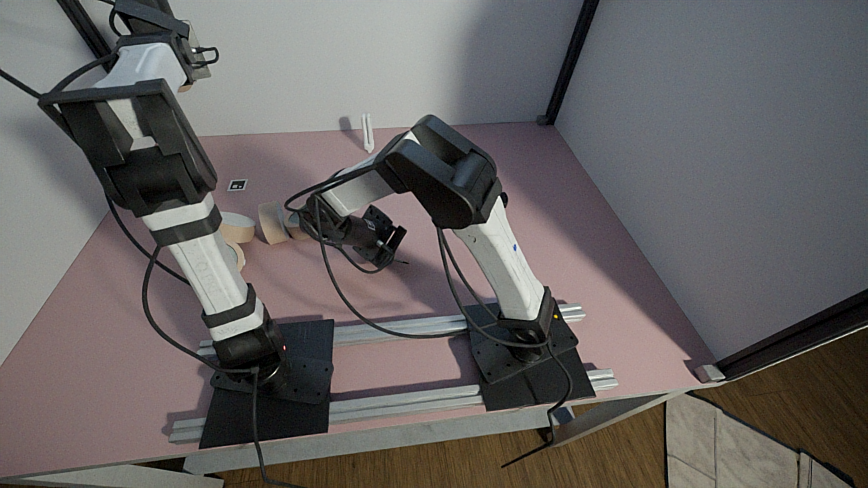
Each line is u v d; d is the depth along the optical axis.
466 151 0.398
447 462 1.281
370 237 0.636
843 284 0.456
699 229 0.662
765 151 0.537
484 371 0.579
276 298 0.714
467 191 0.367
